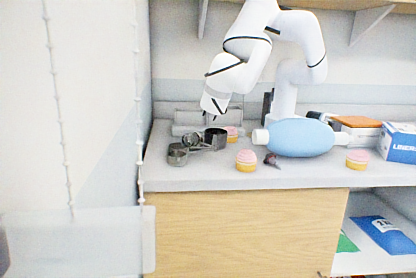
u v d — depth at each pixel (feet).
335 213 2.737
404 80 4.575
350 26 4.167
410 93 4.666
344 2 3.413
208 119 3.481
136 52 0.444
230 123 3.531
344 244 3.614
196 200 2.467
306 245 2.813
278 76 3.186
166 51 3.901
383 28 4.250
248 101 4.304
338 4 3.575
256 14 2.354
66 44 0.833
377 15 3.679
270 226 2.675
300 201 2.632
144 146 3.082
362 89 4.518
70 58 0.864
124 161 1.813
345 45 4.247
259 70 2.281
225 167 2.588
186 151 2.766
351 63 4.351
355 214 4.383
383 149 3.062
